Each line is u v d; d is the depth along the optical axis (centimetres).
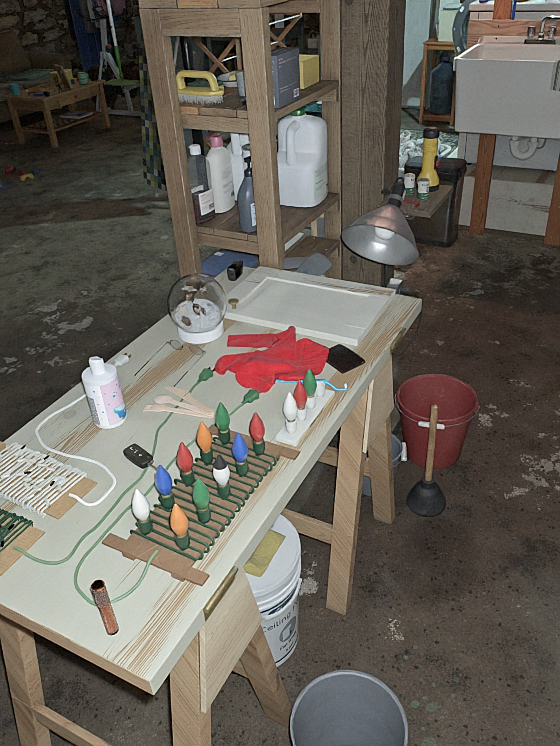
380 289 179.3
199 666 113.8
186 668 115.2
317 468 248.6
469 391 242.8
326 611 197.2
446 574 205.7
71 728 143.8
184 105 188.0
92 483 122.4
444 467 244.5
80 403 146.8
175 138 189.4
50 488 120.6
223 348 162.5
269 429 135.6
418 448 240.6
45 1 810.4
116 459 130.6
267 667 144.9
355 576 207.0
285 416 130.0
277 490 121.0
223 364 155.4
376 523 224.5
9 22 773.2
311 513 230.0
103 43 695.1
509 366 296.5
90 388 132.9
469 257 391.1
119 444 134.3
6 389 303.8
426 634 189.1
